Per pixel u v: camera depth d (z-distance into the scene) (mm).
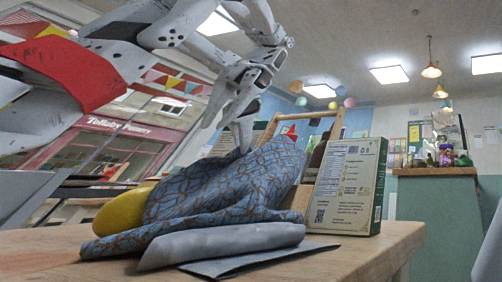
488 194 2943
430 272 1015
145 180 407
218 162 309
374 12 2447
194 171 296
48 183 465
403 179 1332
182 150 2596
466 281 965
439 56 3250
